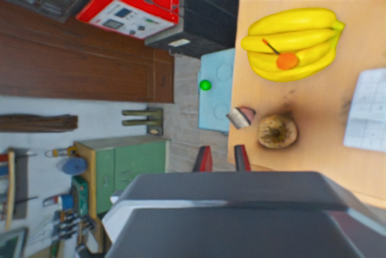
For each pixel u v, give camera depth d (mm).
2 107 1756
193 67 1971
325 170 405
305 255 64
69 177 2142
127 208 93
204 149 161
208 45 1304
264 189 88
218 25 1245
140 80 1890
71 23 1485
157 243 73
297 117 433
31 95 1378
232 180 97
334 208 77
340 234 70
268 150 485
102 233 1824
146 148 2080
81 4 944
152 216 85
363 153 364
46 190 2029
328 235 69
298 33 346
